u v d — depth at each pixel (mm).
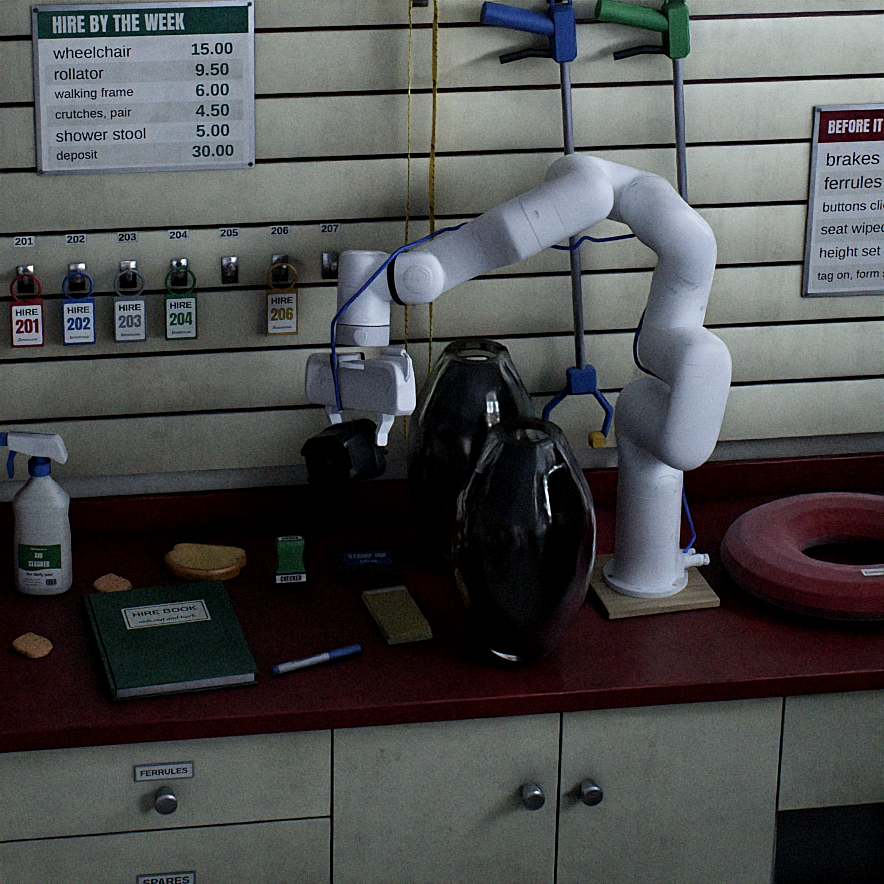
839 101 3941
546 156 3893
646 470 3760
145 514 3986
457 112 3847
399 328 3946
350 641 3694
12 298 3841
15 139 3751
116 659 3597
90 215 3807
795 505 3966
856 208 4000
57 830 3540
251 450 3973
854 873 4430
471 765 3613
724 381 3664
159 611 3725
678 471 3779
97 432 3922
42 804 3523
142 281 3822
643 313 3761
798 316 4049
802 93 3927
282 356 3930
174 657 3604
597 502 4106
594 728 3625
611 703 3593
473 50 3820
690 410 3651
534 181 3903
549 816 3661
